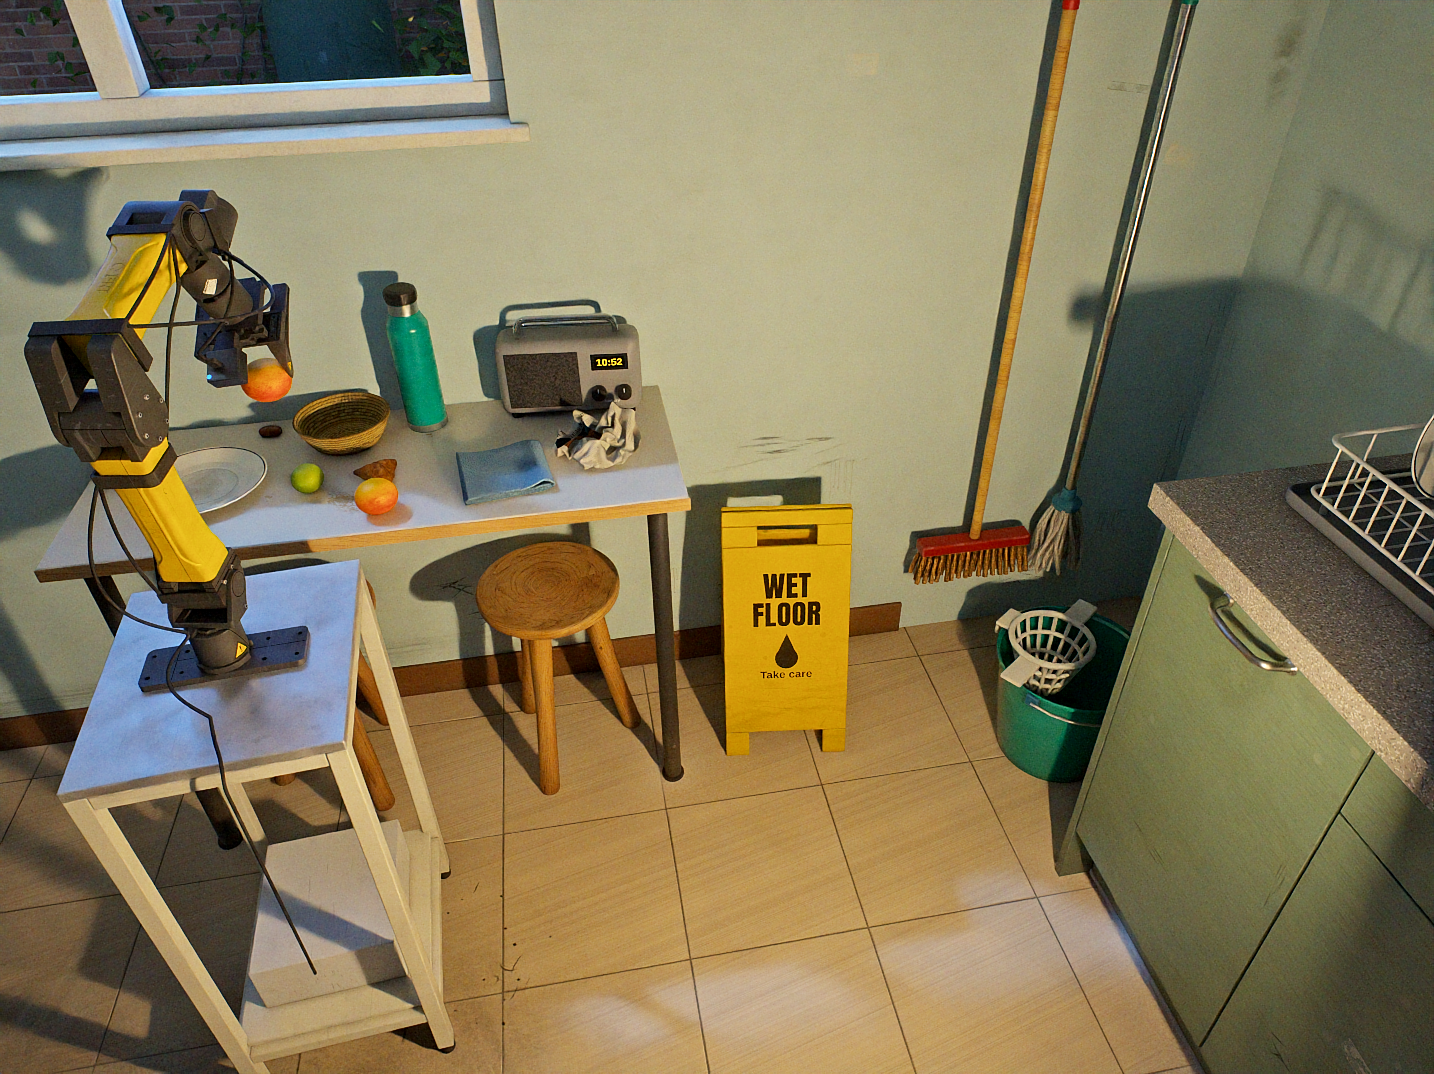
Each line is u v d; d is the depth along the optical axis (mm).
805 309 1882
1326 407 1832
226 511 1580
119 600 1574
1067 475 2252
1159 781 1486
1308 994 1209
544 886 1865
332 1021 1509
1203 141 1828
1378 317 1691
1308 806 1170
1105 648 2094
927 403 2063
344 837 1662
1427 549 1209
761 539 1987
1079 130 1772
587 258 1745
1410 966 1044
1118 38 1687
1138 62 1718
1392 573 1172
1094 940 1767
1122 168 1830
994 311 1961
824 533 1923
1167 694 1438
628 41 1550
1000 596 2447
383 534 1536
